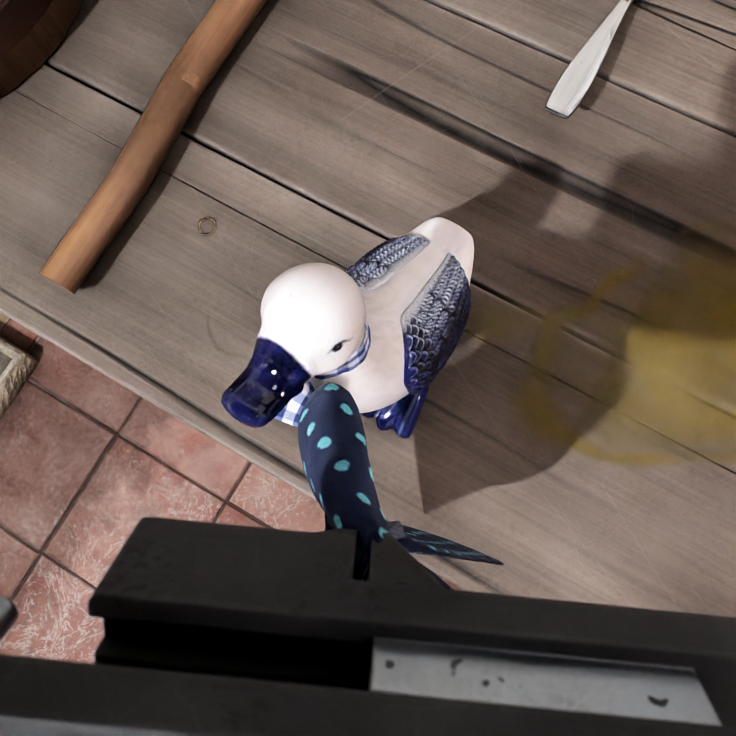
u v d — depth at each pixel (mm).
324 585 83
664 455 349
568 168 388
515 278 376
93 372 1225
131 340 382
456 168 392
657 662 78
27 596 1145
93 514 1168
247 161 403
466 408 362
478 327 371
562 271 375
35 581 1150
